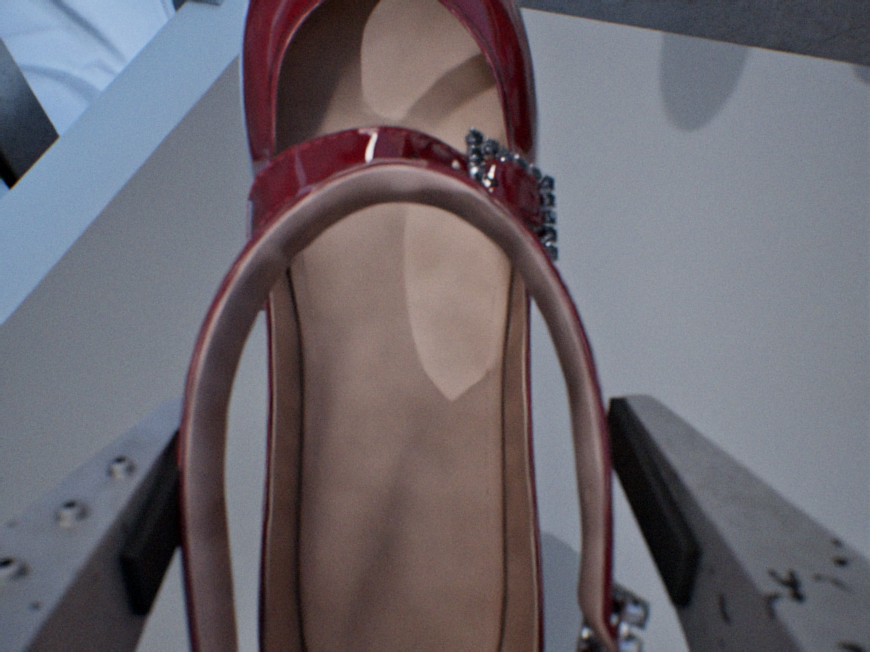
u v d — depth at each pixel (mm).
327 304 180
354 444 170
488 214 96
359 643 158
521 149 170
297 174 127
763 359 449
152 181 559
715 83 597
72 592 65
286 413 160
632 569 381
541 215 141
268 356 139
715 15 1291
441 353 177
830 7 1208
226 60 641
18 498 417
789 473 407
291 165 129
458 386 175
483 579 163
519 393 163
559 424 429
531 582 139
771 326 462
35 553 69
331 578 161
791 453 413
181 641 370
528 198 138
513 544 164
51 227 536
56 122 1183
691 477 83
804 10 1227
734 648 69
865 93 582
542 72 614
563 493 406
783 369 444
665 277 487
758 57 613
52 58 1100
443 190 98
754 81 596
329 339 177
